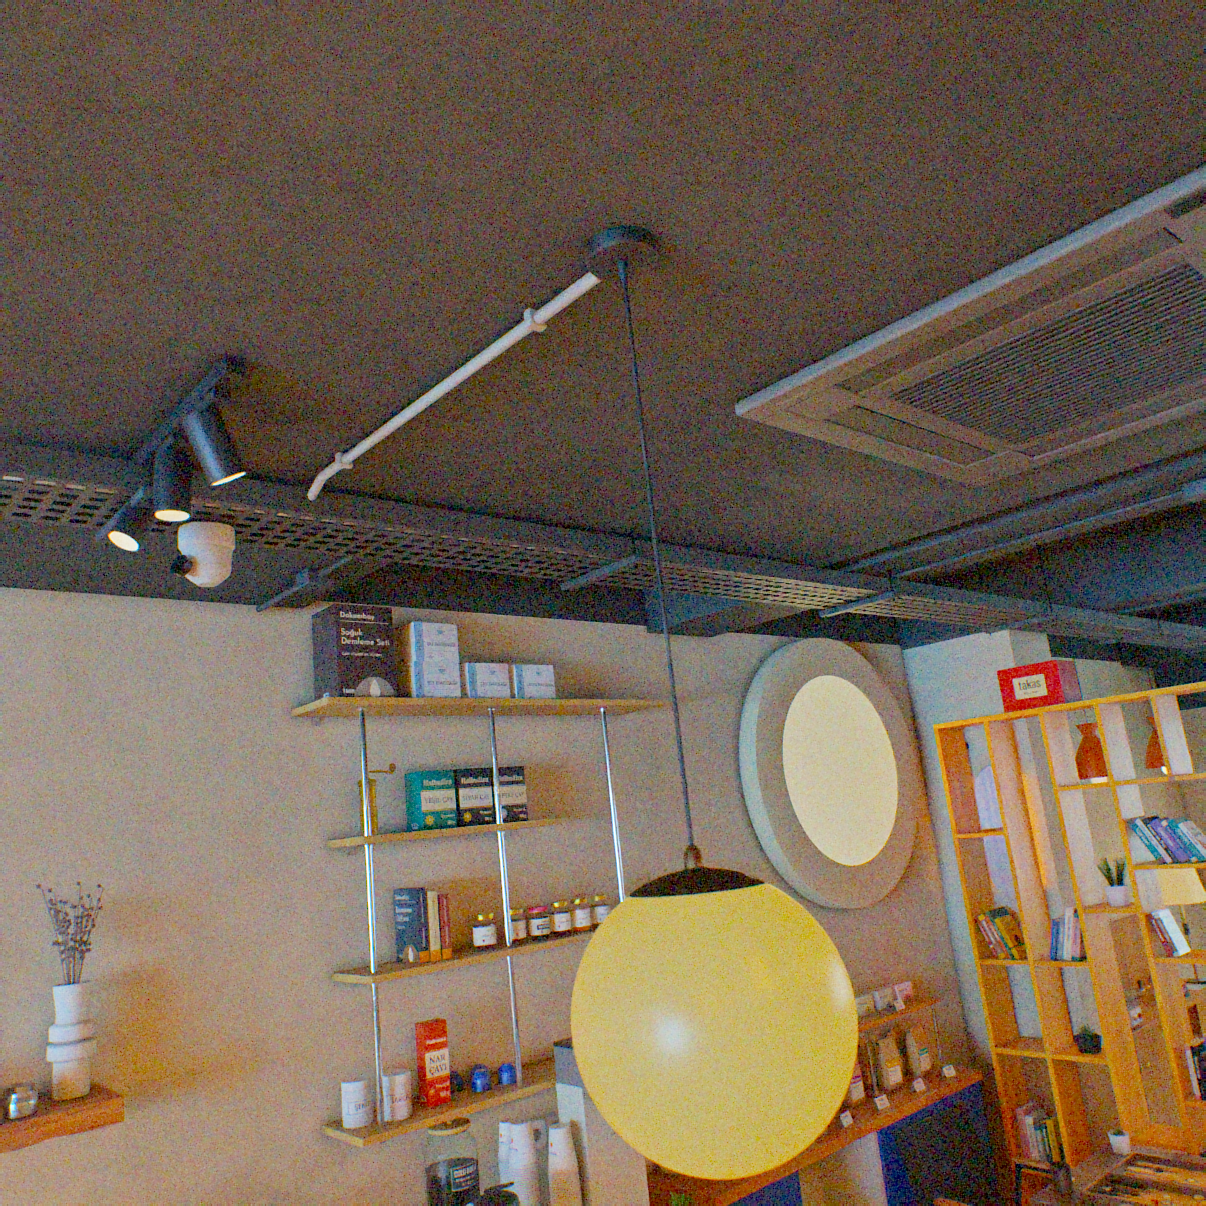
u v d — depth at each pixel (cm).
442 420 187.0
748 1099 98.4
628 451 212.3
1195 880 661.1
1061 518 303.7
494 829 316.1
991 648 508.0
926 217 137.3
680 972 102.2
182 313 141.9
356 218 124.7
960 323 163.1
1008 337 170.9
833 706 475.7
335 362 160.7
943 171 127.5
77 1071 237.4
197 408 163.0
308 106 105.2
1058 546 483.5
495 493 229.7
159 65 97.9
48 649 266.2
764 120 114.6
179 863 275.2
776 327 164.3
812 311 160.2
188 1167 259.2
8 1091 222.1
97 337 145.9
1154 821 420.9
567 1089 298.7
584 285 141.4
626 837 384.5
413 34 97.3
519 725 363.3
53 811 258.0
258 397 170.0
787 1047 99.6
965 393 193.1
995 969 480.3
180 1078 262.8
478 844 340.0
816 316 162.0
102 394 163.2
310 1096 283.7
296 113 106.0
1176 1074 405.8
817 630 499.6
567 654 386.6
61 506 188.6
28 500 186.9
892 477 247.9
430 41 98.4
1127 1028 439.8
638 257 135.4
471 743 347.7
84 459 179.1
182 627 291.0
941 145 122.3
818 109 113.7
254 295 139.3
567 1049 300.0
